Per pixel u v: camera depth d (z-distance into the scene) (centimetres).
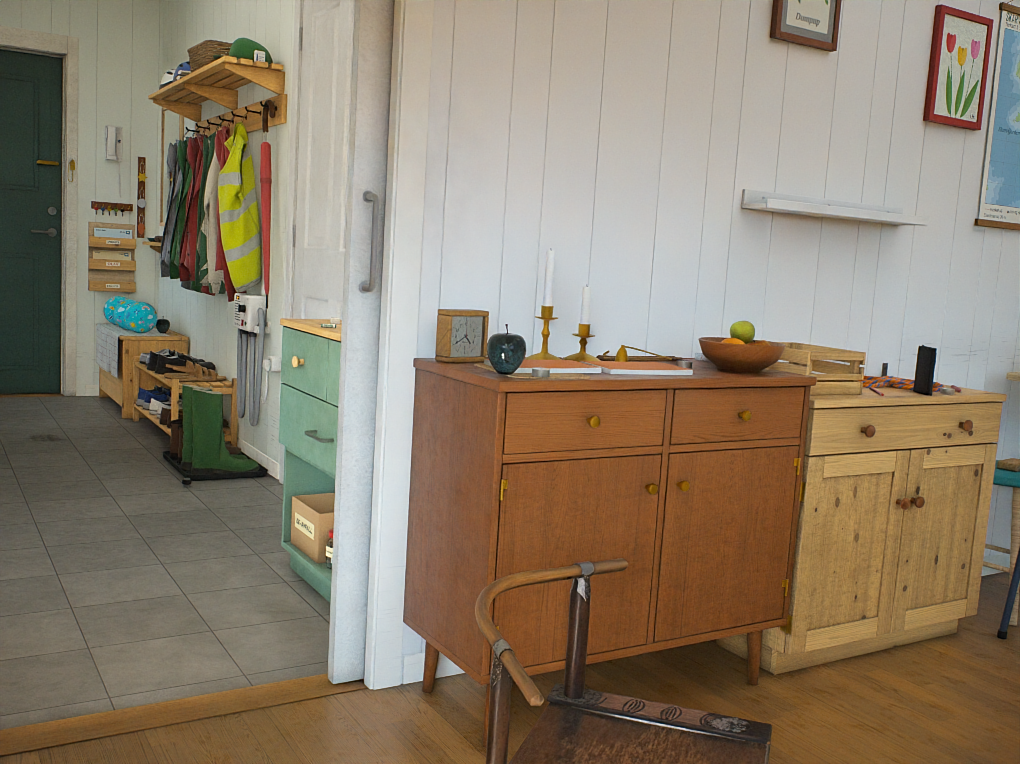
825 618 254.3
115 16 599.8
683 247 261.4
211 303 523.8
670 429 216.7
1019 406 350.5
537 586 203.3
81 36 591.7
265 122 423.3
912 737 223.5
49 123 595.1
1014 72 322.0
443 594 213.0
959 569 281.6
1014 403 348.7
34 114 589.9
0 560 304.4
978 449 277.4
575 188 241.4
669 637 224.5
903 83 296.6
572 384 199.4
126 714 210.8
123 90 607.7
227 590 290.5
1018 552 288.7
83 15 590.7
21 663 233.3
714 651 266.9
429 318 225.8
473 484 201.0
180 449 445.5
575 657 169.5
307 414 285.6
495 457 193.7
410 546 226.8
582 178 242.0
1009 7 315.5
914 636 282.2
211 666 238.1
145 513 365.7
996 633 294.2
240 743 202.4
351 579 229.3
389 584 228.8
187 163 510.0
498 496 195.4
